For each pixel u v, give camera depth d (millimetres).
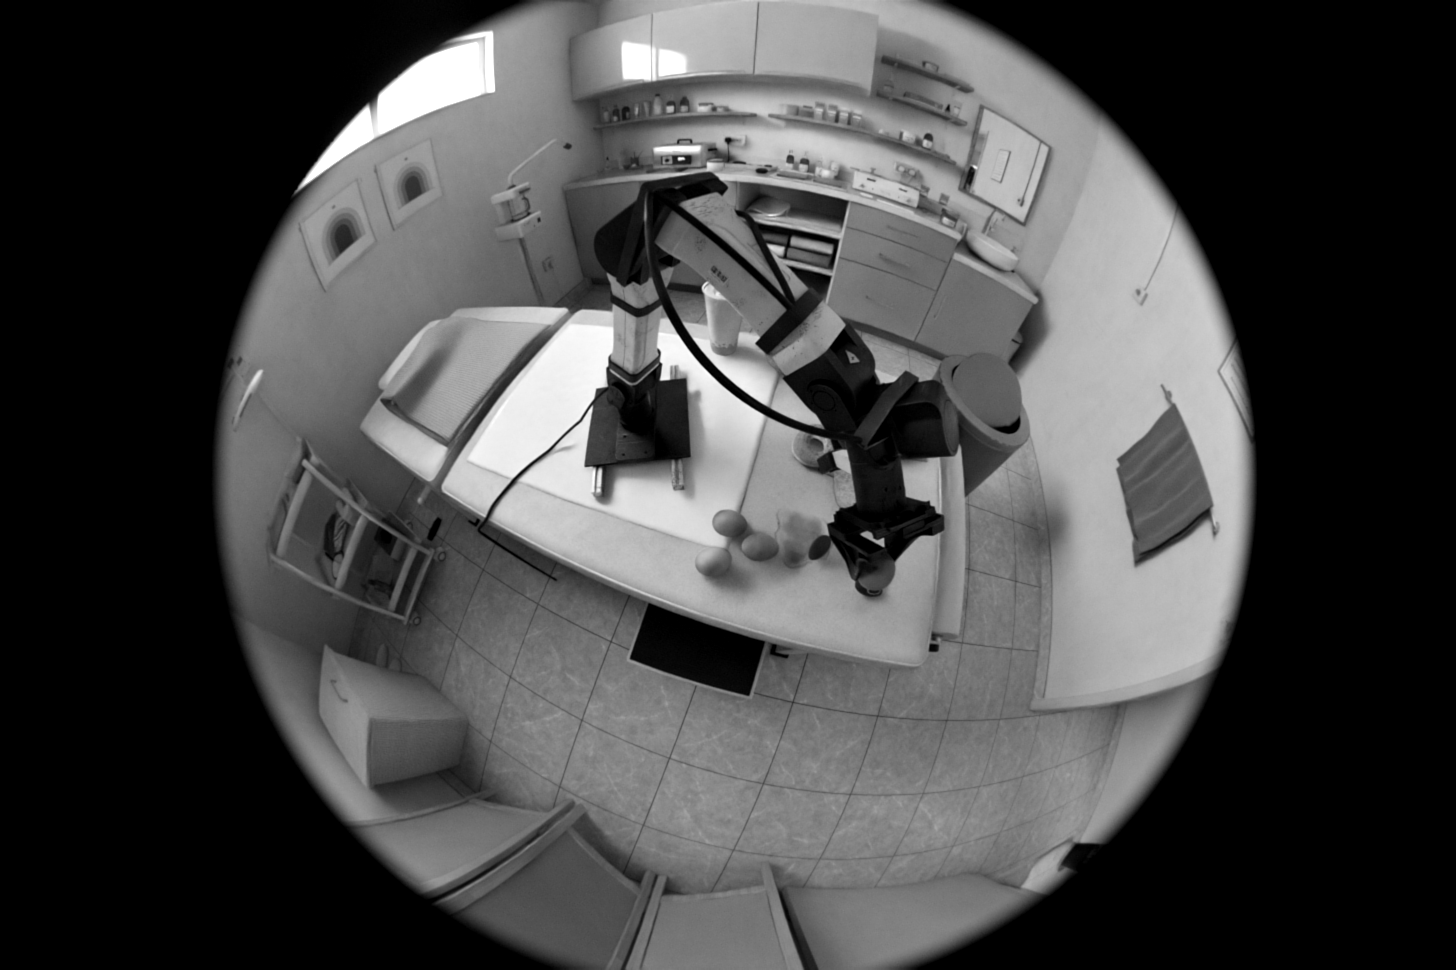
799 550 540
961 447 840
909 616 486
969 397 851
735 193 1369
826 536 523
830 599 503
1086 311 937
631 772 811
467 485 573
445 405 655
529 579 1138
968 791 694
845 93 887
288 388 339
